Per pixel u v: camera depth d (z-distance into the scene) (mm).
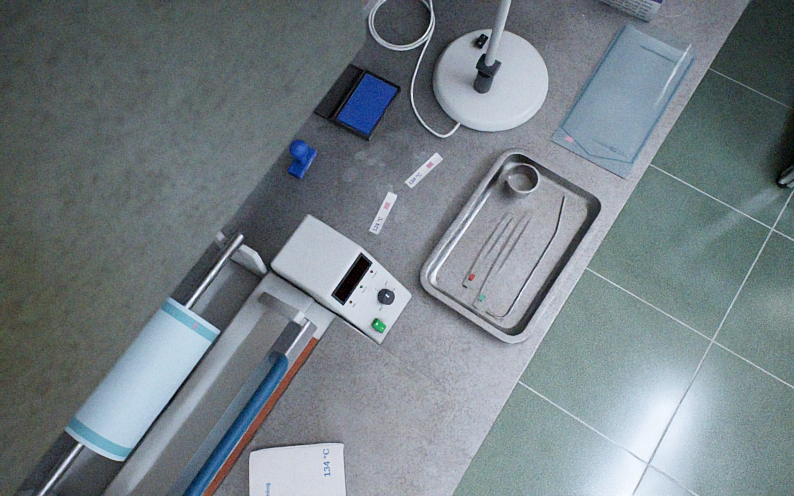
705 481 1788
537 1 1178
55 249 239
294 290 942
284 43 303
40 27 179
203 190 313
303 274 913
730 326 1907
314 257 920
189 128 271
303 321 866
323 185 1081
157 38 223
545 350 1893
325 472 860
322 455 866
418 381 913
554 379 1869
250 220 1065
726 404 1845
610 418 1837
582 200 1061
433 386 911
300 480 858
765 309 1920
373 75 1128
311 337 874
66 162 218
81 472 937
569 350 1892
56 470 818
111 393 833
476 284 1024
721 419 1833
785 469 1795
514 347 999
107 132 227
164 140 260
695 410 1841
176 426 890
